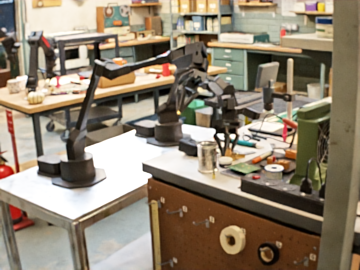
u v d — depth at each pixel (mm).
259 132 1774
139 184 1578
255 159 1430
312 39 970
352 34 828
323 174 1239
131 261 2027
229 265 1313
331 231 960
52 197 1483
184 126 2279
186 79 1389
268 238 1183
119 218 3011
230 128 1487
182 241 1443
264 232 1189
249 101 2807
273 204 1161
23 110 2676
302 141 1211
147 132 2096
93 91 1537
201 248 1385
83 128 1601
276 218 1155
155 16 7057
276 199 1162
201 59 1365
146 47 7098
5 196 1564
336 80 877
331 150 921
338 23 844
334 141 911
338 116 892
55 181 1596
